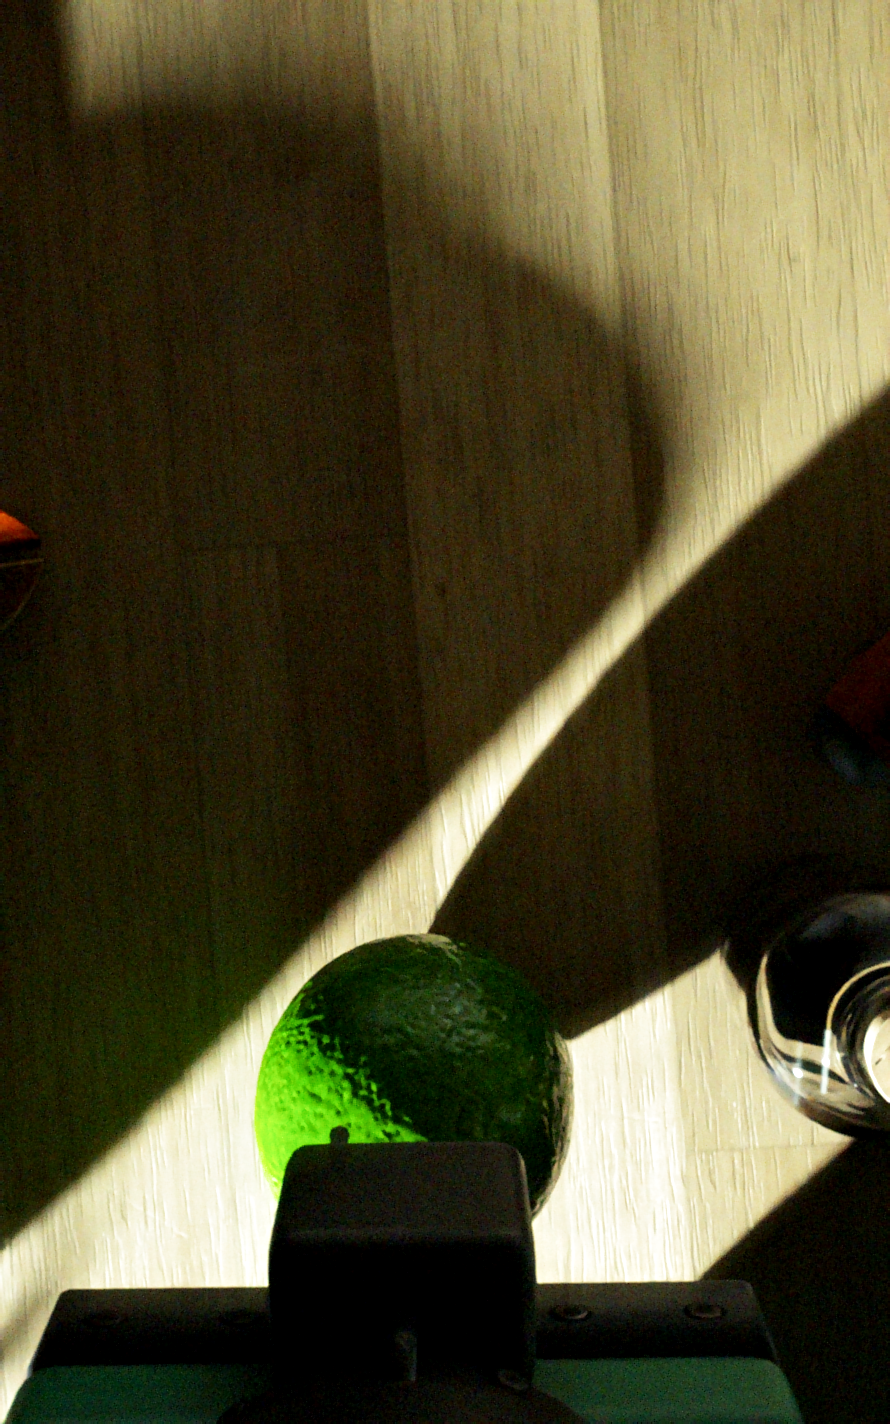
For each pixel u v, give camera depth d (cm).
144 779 36.7
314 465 36.4
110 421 36.5
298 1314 18.9
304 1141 31.3
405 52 36.1
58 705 36.7
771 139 35.9
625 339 36.1
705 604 36.2
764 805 36.3
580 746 36.4
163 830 36.7
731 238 36.0
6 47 36.4
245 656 36.6
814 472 36.1
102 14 36.3
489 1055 31.6
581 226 36.1
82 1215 37.0
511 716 36.4
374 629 36.5
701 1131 36.5
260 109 36.3
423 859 36.6
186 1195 36.9
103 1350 20.4
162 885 36.8
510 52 36.0
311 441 36.4
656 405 36.1
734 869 36.3
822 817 36.2
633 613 36.3
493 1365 19.0
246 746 36.6
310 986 33.3
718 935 36.4
